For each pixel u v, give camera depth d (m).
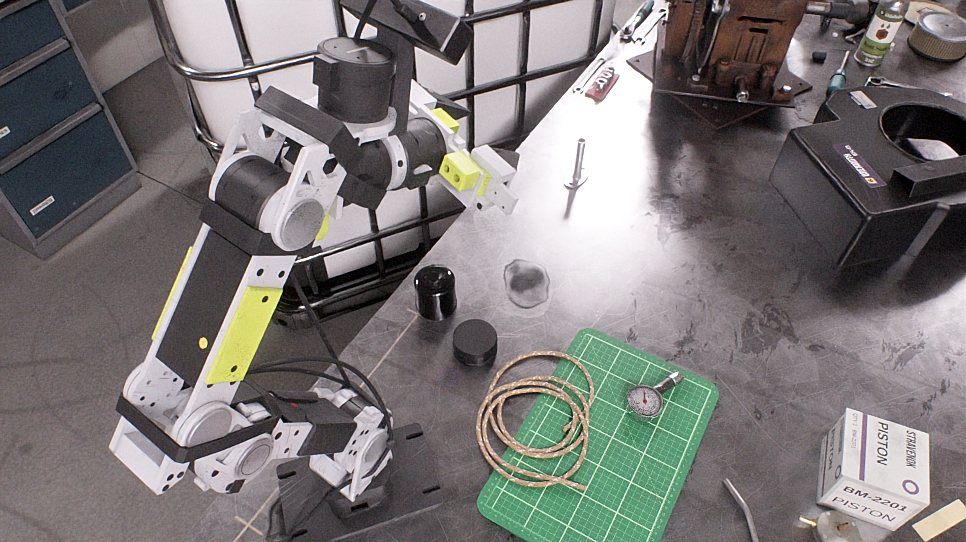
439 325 1.119
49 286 2.308
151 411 0.564
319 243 1.993
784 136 1.453
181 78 1.578
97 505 1.821
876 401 1.036
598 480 0.946
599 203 1.311
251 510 0.915
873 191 1.158
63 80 2.154
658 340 1.105
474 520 0.911
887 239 1.182
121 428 0.546
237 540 0.889
